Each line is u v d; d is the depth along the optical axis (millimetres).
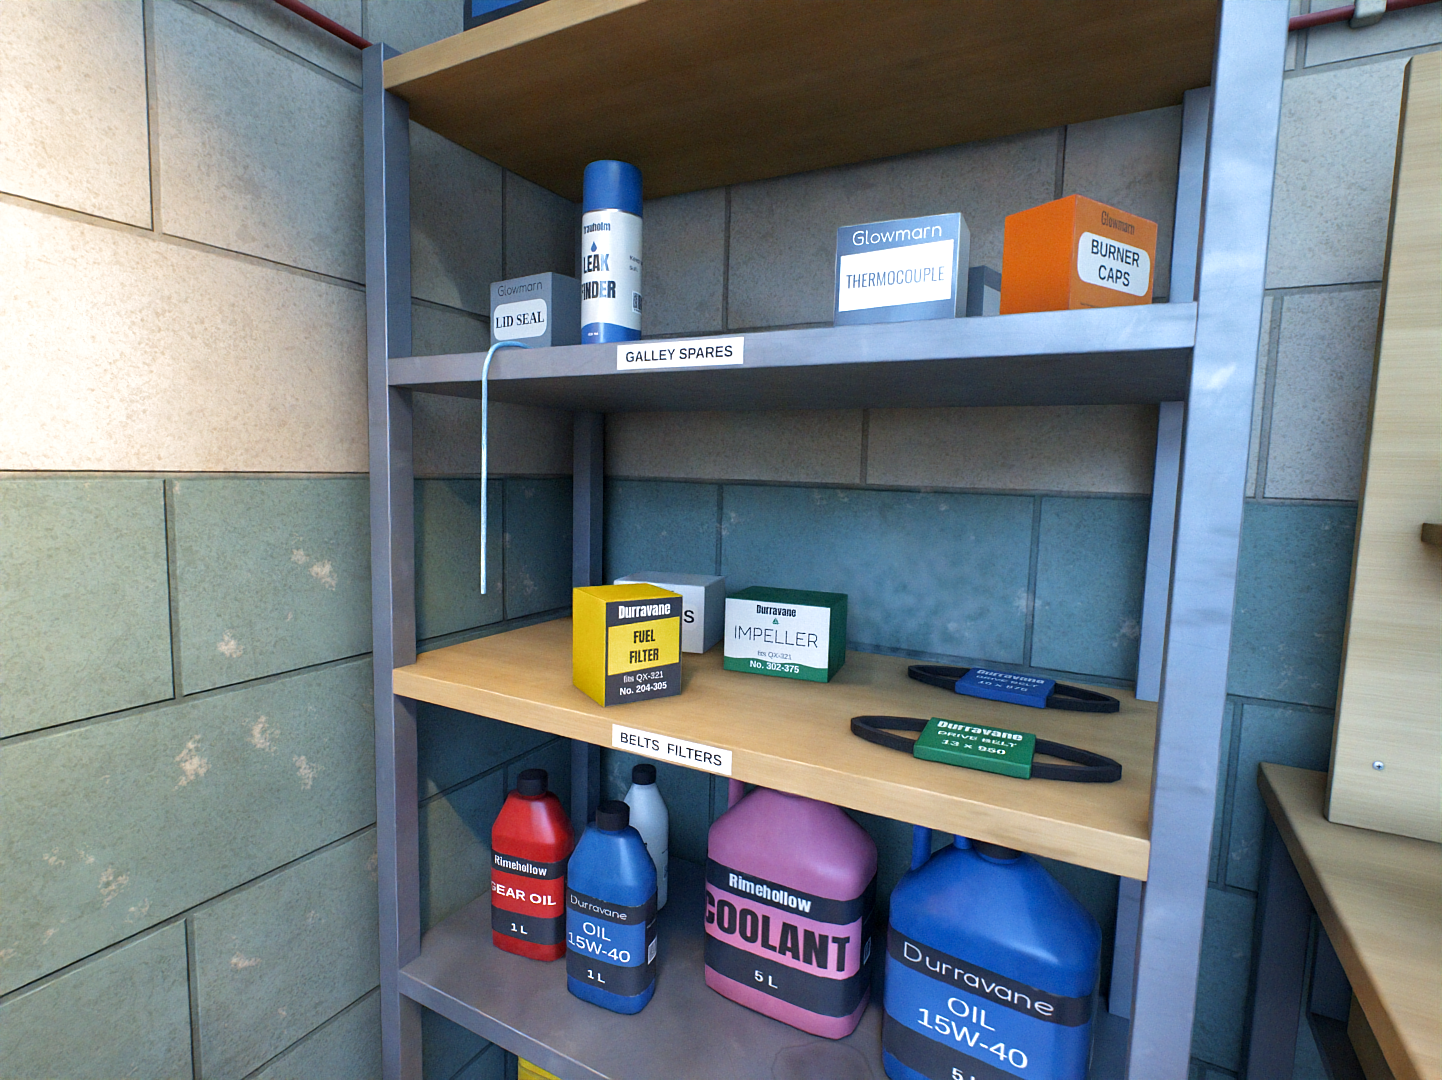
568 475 1232
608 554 1238
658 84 776
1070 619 906
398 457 849
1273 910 769
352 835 915
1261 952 777
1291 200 774
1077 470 890
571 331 889
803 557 1070
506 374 744
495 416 1078
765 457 1087
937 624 984
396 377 823
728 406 1002
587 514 1172
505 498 1107
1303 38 759
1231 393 458
